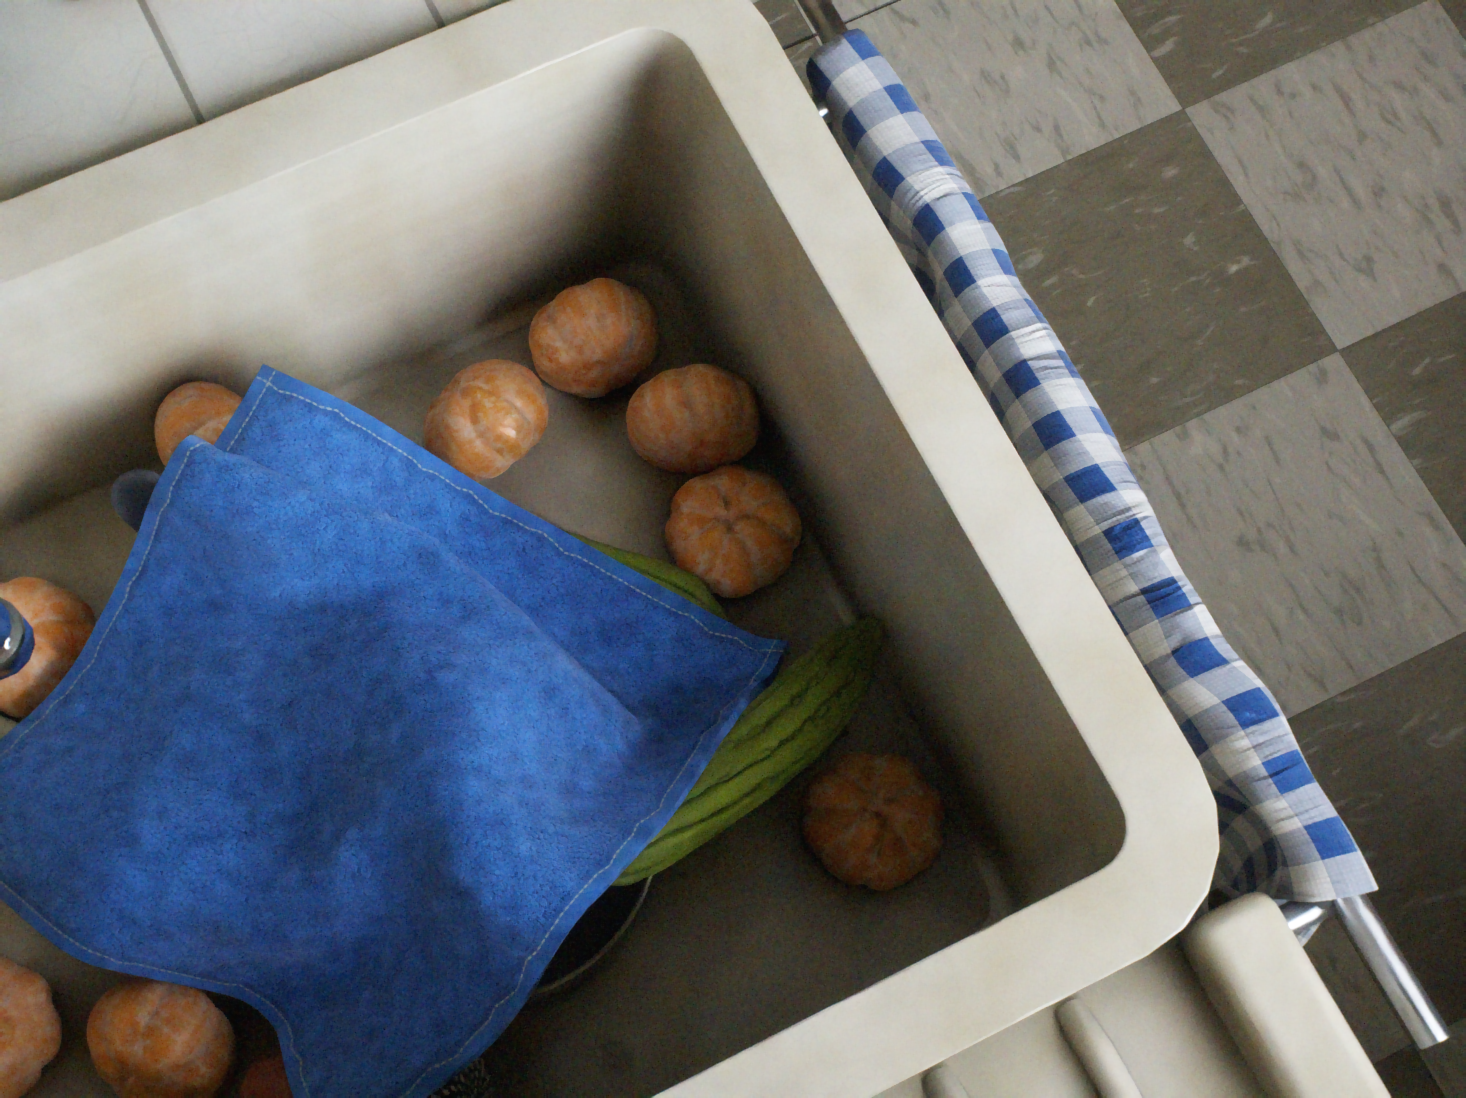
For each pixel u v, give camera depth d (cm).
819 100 90.1
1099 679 76.6
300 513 86.1
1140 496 83.8
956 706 88.7
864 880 90.4
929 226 87.2
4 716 94.3
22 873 85.8
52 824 85.6
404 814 80.8
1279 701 169.6
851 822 89.9
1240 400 177.7
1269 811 79.9
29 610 91.8
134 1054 85.0
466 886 79.1
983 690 84.4
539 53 83.9
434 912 81.0
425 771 81.0
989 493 78.7
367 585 86.8
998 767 86.9
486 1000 80.1
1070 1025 74.8
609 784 83.9
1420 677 170.6
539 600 91.8
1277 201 183.7
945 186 87.3
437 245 92.2
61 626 91.8
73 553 96.8
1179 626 81.9
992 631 80.2
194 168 81.8
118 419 92.8
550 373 96.7
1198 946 74.4
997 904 93.1
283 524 86.1
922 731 95.0
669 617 92.1
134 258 82.4
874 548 90.0
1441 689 170.4
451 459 94.4
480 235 93.2
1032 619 77.2
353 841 81.7
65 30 84.8
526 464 98.9
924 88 186.0
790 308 86.6
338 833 82.3
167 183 81.5
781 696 89.1
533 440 95.3
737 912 92.7
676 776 84.1
